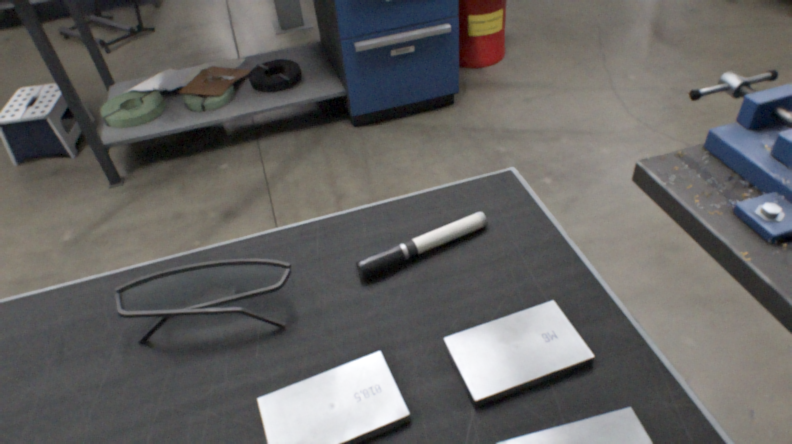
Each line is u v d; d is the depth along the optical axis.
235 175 2.326
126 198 2.267
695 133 2.294
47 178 2.415
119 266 1.978
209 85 2.488
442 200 0.596
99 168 2.441
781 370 1.490
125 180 2.360
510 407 0.416
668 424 0.397
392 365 0.451
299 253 0.553
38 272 1.988
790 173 0.660
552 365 0.428
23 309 0.527
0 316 0.522
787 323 0.574
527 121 2.454
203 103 2.382
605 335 0.456
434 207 0.588
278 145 2.466
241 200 2.200
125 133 2.312
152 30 3.506
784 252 0.611
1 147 2.633
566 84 2.659
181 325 0.498
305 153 2.404
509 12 3.318
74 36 3.405
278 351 0.469
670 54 2.795
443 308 0.489
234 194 2.232
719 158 0.734
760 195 0.680
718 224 0.650
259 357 0.466
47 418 0.439
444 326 0.475
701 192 0.692
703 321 1.622
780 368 1.494
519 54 2.919
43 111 2.402
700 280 1.733
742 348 1.547
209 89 2.463
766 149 0.696
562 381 0.429
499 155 2.287
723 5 3.163
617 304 0.482
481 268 0.520
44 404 0.449
